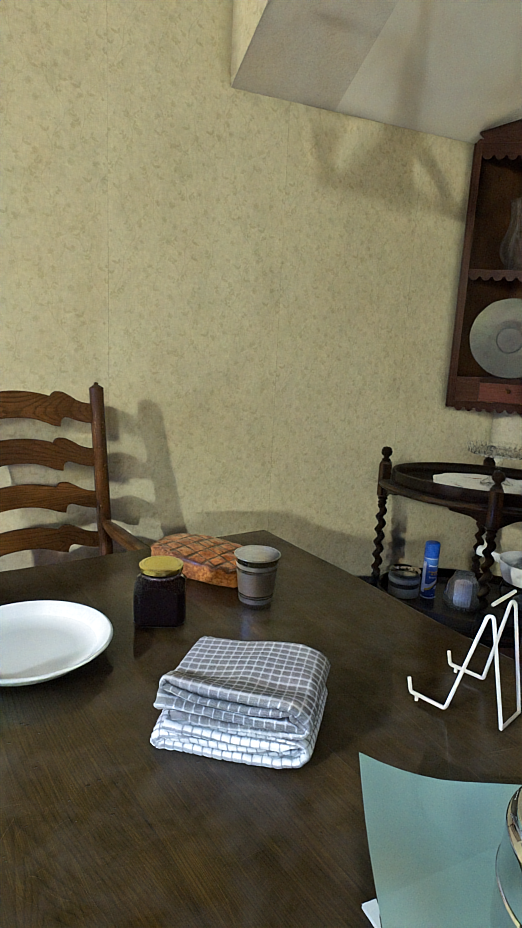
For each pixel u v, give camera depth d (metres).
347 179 1.927
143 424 1.742
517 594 2.267
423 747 0.692
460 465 2.283
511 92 2.022
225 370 1.842
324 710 0.751
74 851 0.535
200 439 1.846
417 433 2.318
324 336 2.004
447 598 2.202
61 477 1.652
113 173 1.561
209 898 0.497
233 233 1.765
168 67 1.578
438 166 2.105
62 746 0.665
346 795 0.615
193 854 0.538
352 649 0.899
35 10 1.401
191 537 1.186
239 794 0.609
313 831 0.569
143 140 1.583
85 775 0.625
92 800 0.593
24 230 1.482
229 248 1.768
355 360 2.092
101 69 1.497
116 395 1.684
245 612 0.999
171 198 1.651
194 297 1.743
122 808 0.585
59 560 1.697
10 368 1.530
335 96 1.809
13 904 0.484
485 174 2.200
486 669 0.810
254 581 0.990
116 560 1.189
